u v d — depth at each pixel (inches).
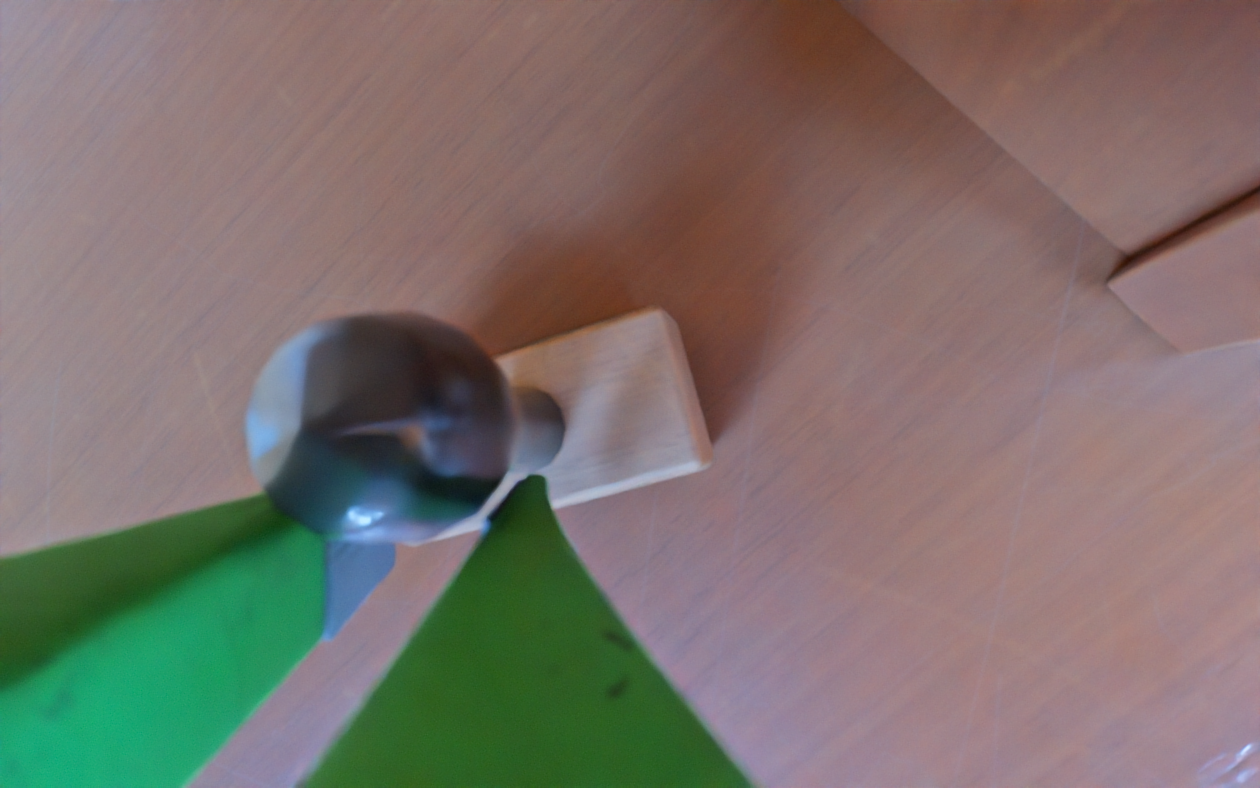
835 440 4.85
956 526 4.62
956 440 4.66
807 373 4.93
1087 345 4.50
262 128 6.27
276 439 2.62
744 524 4.97
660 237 5.27
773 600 4.89
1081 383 4.49
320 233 6.04
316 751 5.73
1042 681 4.44
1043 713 4.43
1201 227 3.53
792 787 4.78
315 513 2.63
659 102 5.34
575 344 4.54
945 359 4.71
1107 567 4.39
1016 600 4.51
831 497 4.84
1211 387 4.31
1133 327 4.44
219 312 6.26
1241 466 4.25
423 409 2.61
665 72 5.34
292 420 2.56
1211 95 3.02
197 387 6.27
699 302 5.16
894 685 4.66
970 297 4.69
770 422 4.97
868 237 4.88
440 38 5.86
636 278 5.29
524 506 3.31
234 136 6.34
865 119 4.94
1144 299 4.20
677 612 5.05
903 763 4.61
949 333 4.71
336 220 6.01
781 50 5.12
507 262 5.57
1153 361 4.40
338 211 6.01
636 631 5.12
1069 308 4.54
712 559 5.01
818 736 4.76
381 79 5.98
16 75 7.09
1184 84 3.09
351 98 6.05
